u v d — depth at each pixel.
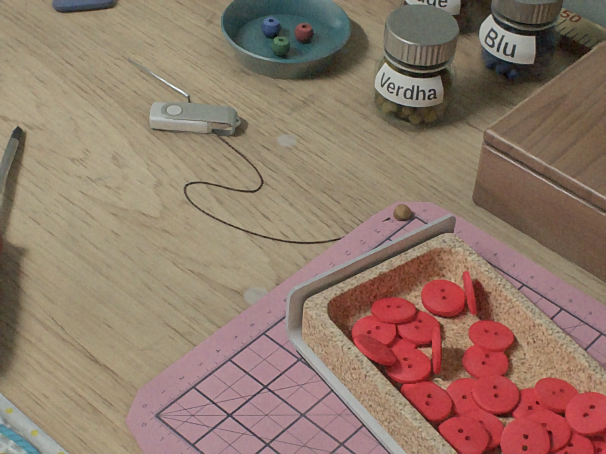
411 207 0.761
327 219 0.754
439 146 0.807
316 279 0.664
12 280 0.705
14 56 0.850
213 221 0.747
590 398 0.628
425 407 0.631
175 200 0.758
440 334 0.646
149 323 0.688
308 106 0.829
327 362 0.660
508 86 0.856
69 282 0.706
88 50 0.859
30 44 0.860
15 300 0.694
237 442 0.631
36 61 0.847
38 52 0.854
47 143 0.789
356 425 0.643
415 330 0.669
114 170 0.774
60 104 0.816
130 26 0.881
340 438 0.637
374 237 0.741
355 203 0.765
